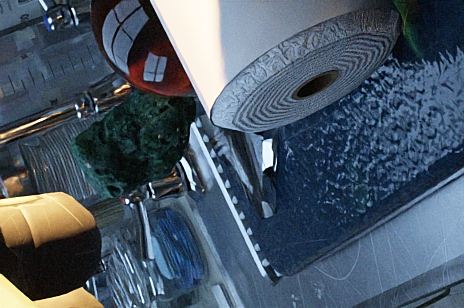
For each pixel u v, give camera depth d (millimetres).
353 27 287
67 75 979
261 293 780
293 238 541
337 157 429
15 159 912
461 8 282
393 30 305
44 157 917
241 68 286
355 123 395
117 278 1032
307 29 280
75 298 123
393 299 495
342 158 423
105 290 1938
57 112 836
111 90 843
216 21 292
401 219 454
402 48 329
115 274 1036
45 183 914
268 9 283
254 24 284
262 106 312
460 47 291
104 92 843
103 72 995
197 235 937
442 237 418
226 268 872
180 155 543
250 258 770
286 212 535
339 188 441
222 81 293
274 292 739
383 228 480
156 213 956
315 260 536
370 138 386
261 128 335
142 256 810
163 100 516
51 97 981
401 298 484
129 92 845
